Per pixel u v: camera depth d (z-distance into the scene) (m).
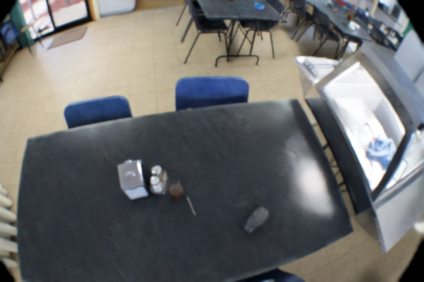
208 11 1.906
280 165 1.044
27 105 2.076
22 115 1.987
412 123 0.513
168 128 1.116
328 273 1.343
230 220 0.889
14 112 2.006
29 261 0.642
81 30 3.038
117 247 0.782
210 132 1.119
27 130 1.878
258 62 2.650
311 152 1.097
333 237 0.845
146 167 0.993
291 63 2.727
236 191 0.961
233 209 0.916
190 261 0.783
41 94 2.182
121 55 2.588
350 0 5.006
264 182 0.992
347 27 2.294
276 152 1.082
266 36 3.071
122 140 1.060
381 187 0.714
